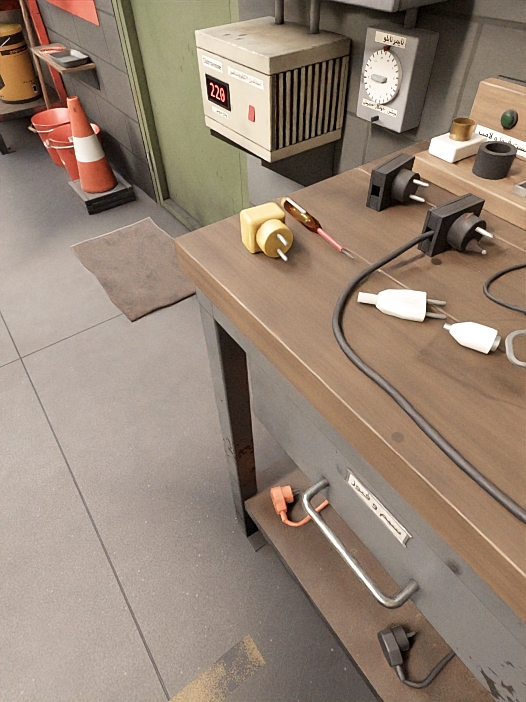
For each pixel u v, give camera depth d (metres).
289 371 0.407
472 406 0.341
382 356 0.379
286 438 0.544
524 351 0.378
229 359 0.627
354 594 0.843
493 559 0.277
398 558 0.429
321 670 0.943
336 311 0.410
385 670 0.763
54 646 0.989
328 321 0.411
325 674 0.938
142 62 1.825
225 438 0.814
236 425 0.752
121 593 1.057
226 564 1.093
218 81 0.969
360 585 0.853
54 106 2.827
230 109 0.980
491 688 0.390
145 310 1.735
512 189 0.519
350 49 0.907
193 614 1.021
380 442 0.327
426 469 0.306
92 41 2.068
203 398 1.445
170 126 1.877
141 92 1.890
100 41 1.988
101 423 1.391
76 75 2.191
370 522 0.446
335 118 0.996
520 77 0.677
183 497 1.215
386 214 0.537
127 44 1.779
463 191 0.548
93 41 2.057
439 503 0.299
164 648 0.979
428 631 0.799
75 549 1.130
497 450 0.315
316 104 0.925
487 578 0.292
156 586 1.064
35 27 2.564
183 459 1.295
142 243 2.071
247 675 0.941
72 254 2.037
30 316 1.750
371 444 0.340
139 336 1.654
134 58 1.799
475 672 0.402
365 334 0.398
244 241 0.492
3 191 2.479
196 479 1.250
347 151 1.038
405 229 0.513
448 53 0.749
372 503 0.421
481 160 0.532
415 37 0.729
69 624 1.017
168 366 1.546
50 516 1.191
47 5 2.372
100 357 1.586
